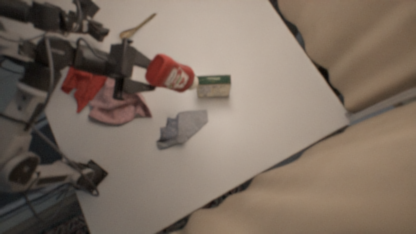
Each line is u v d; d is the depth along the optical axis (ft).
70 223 5.555
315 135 3.141
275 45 3.483
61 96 3.282
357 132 2.169
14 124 1.616
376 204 0.685
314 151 2.725
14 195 5.741
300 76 3.357
